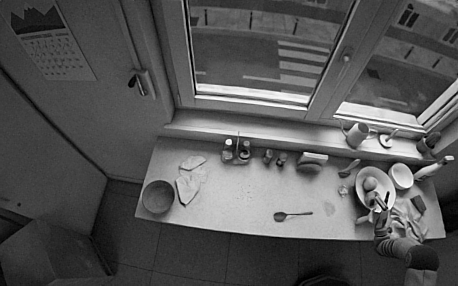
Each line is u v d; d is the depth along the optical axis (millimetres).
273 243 1715
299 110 969
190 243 1703
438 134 874
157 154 1104
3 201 833
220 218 949
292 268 1609
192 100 1001
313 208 976
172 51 766
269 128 1049
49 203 1180
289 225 936
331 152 1099
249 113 1067
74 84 851
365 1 504
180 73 861
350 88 832
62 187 1305
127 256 1620
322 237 907
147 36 653
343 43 641
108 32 617
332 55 712
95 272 1243
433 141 906
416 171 1078
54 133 1195
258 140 1086
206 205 978
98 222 1747
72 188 1414
